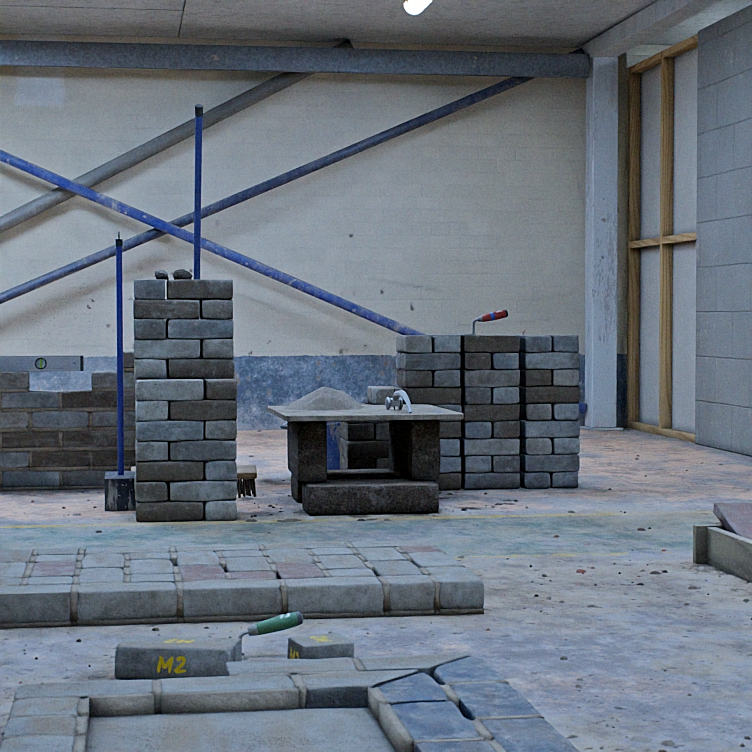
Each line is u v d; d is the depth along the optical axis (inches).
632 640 129.25
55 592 135.09
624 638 130.05
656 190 358.64
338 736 93.14
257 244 365.32
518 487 241.62
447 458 239.69
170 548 160.68
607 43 350.63
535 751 85.50
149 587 137.36
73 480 242.24
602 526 198.98
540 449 241.69
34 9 326.77
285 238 366.25
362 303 369.57
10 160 345.91
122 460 220.09
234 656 115.39
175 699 98.58
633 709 106.64
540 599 147.95
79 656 123.53
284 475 263.13
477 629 133.87
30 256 357.68
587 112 366.82
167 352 207.18
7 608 134.48
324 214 367.40
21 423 240.76
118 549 159.75
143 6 324.04
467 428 239.88
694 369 335.63
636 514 210.90
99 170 354.51
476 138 372.12
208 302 207.69
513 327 375.27
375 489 210.56
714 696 110.24
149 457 203.29
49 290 358.61
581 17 336.26
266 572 145.23
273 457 296.57
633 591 152.16
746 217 297.97
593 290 364.27
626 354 372.84
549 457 242.00
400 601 139.64
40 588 136.92
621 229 374.31
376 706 96.98
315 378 368.59
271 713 98.57
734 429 304.67
